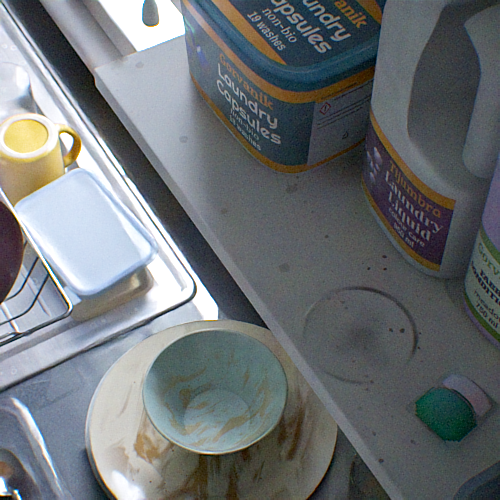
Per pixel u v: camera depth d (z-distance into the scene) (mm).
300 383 1339
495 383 753
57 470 1310
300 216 828
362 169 823
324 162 849
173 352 1311
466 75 730
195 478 1284
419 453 724
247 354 1320
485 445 728
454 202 731
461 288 795
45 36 1699
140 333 1413
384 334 773
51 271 1368
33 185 1476
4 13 1719
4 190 1503
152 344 1368
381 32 726
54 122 1601
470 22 663
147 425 1323
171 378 1316
